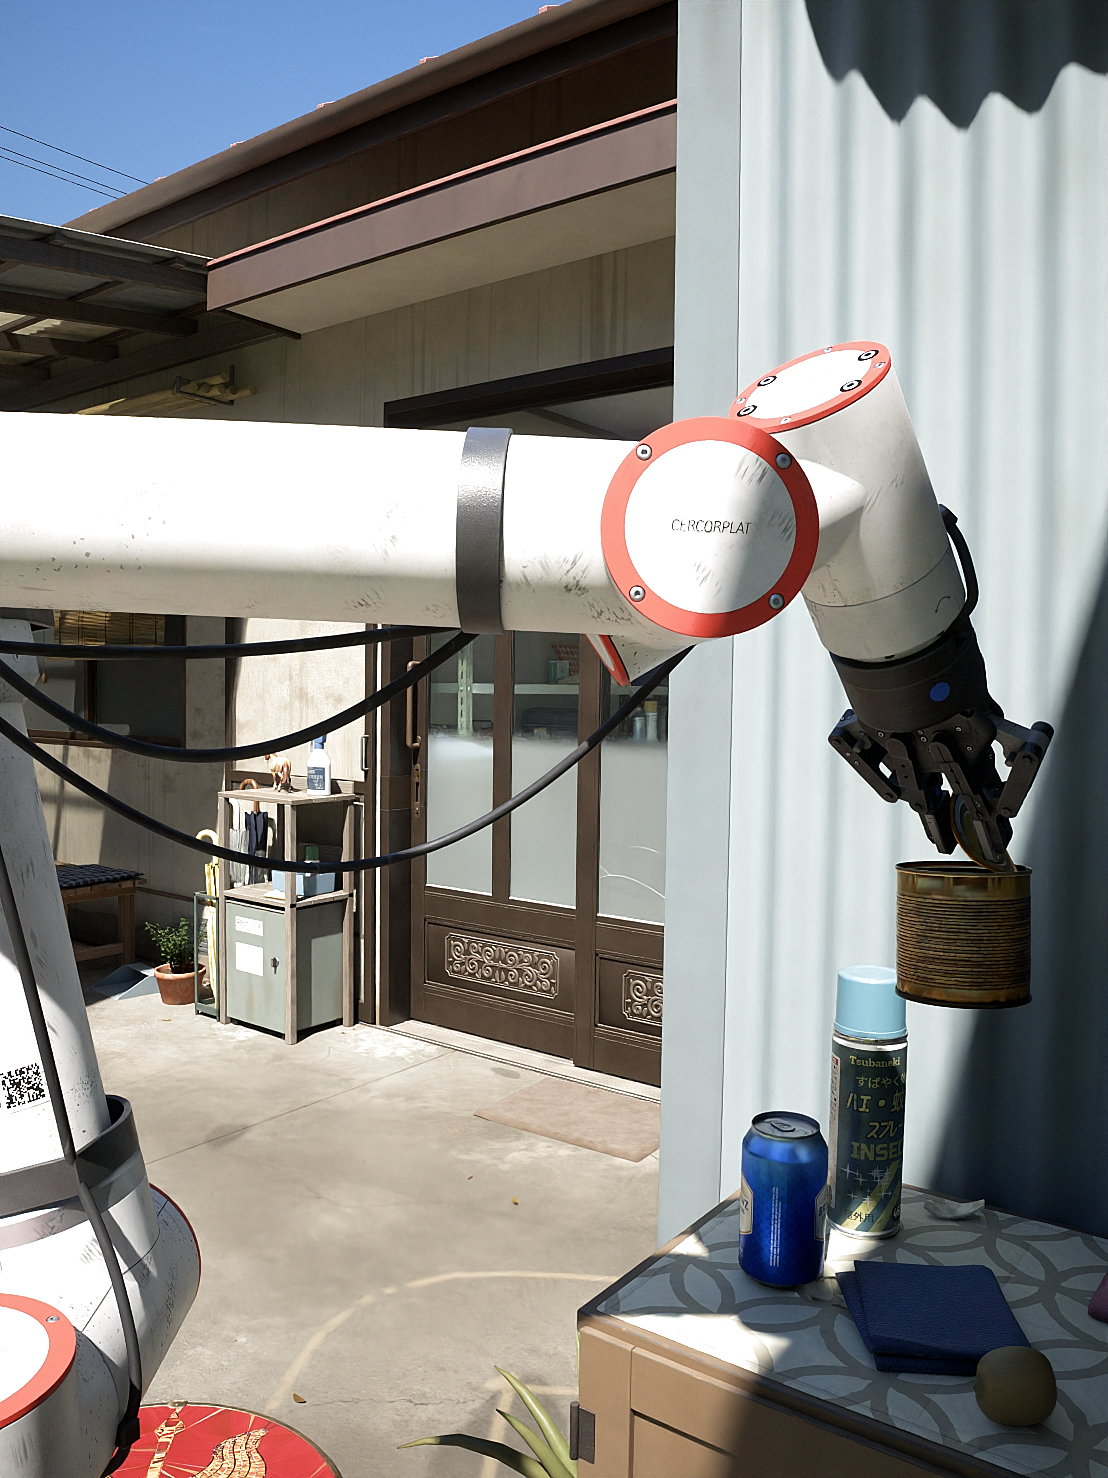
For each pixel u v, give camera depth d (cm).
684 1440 75.8
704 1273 86.2
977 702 59.3
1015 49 96.0
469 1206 268.0
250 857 58.7
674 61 327.1
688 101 114.2
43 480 39.7
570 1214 264.7
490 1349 208.5
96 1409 49.0
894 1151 91.7
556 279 355.1
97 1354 50.9
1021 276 96.9
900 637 55.8
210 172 374.0
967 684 58.4
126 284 404.2
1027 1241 91.1
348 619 43.4
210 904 416.0
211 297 393.2
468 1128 316.5
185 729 477.0
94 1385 49.5
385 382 401.2
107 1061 365.3
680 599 40.1
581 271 349.2
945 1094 103.3
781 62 109.5
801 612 109.5
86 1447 47.3
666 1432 76.7
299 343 428.2
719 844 114.7
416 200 333.4
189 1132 308.7
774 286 111.3
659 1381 76.1
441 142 382.5
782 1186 82.5
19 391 547.2
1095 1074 95.2
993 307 97.2
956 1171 101.6
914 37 100.6
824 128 107.3
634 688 531.9
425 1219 260.9
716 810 114.8
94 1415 48.7
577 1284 232.7
